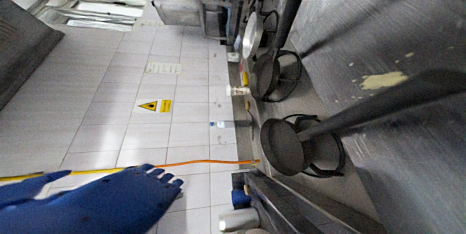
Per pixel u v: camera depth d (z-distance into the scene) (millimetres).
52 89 647
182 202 518
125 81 733
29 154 511
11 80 603
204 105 746
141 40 908
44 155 518
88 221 51
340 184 230
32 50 690
